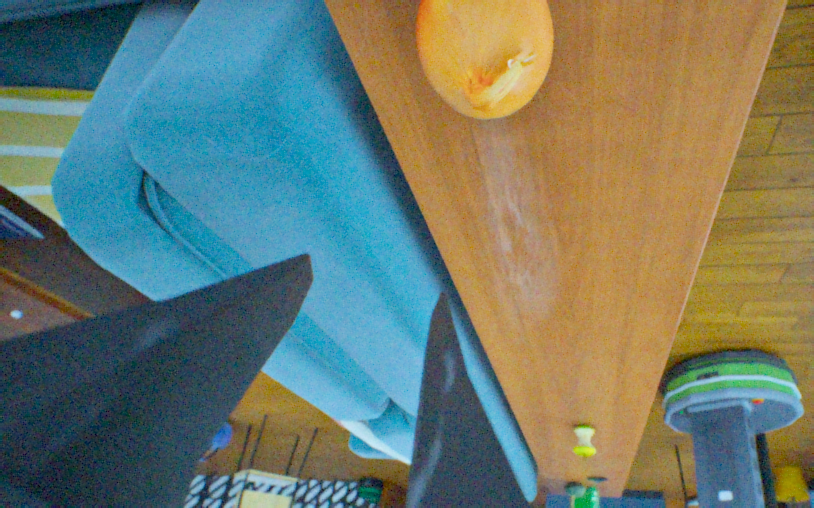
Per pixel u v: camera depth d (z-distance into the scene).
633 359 0.707
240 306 0.097
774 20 0.277
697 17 0.279
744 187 1.255
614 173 0.389
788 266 1.542
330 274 0.444
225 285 0.099
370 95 0.340
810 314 1.792
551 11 0.281
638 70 0.310
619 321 0.608
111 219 0.345
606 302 0.569
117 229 0.349
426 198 0.431
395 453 1.161
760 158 1.168
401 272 0.492
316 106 0.344
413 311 0.539
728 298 1.734
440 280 0.608
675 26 0.284
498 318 0.623
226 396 0.105
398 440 0.851
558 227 0.454
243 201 0.362
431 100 0.341
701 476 1.957
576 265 0.507
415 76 0.325
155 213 0.358
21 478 0.062
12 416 0.060
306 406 3.319
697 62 0.303
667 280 0.520
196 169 0.337
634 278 0.521
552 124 0.352
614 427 1.021
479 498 0.073
